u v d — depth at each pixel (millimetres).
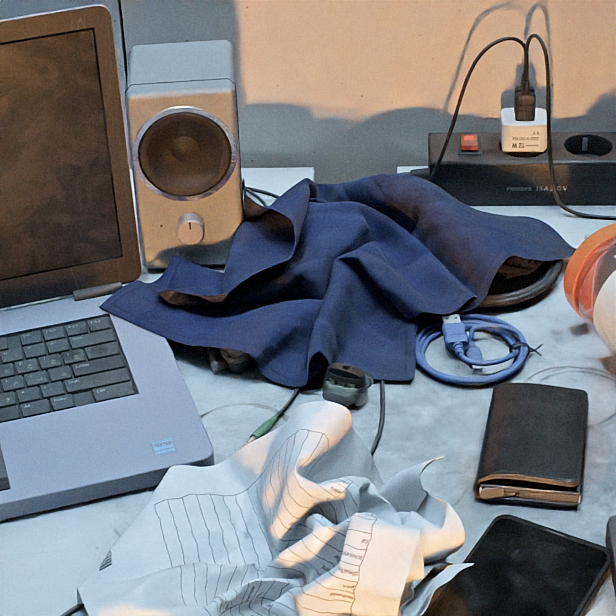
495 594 877
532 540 913
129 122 1125
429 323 1110
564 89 1292
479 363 1063
